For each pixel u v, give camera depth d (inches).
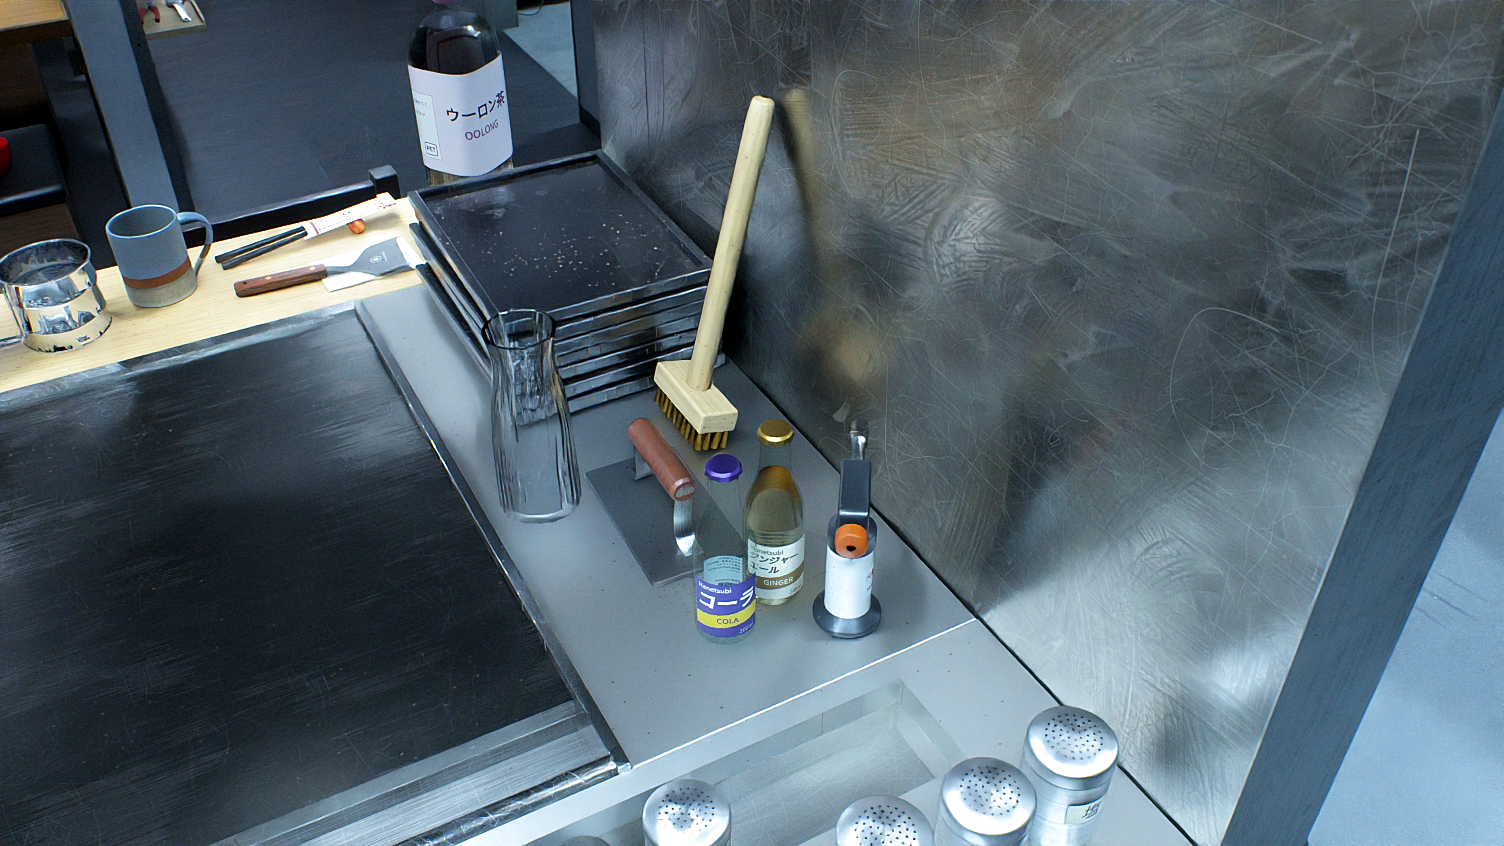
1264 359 29.65
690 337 55.55
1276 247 28.34
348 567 47.15
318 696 42.26
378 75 170.22
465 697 42.27
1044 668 42.19
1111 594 37.69
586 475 50.77
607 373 54.23
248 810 38.68
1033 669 42.83
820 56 43.20
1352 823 77.67
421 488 50.74
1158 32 29.52
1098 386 35.36
